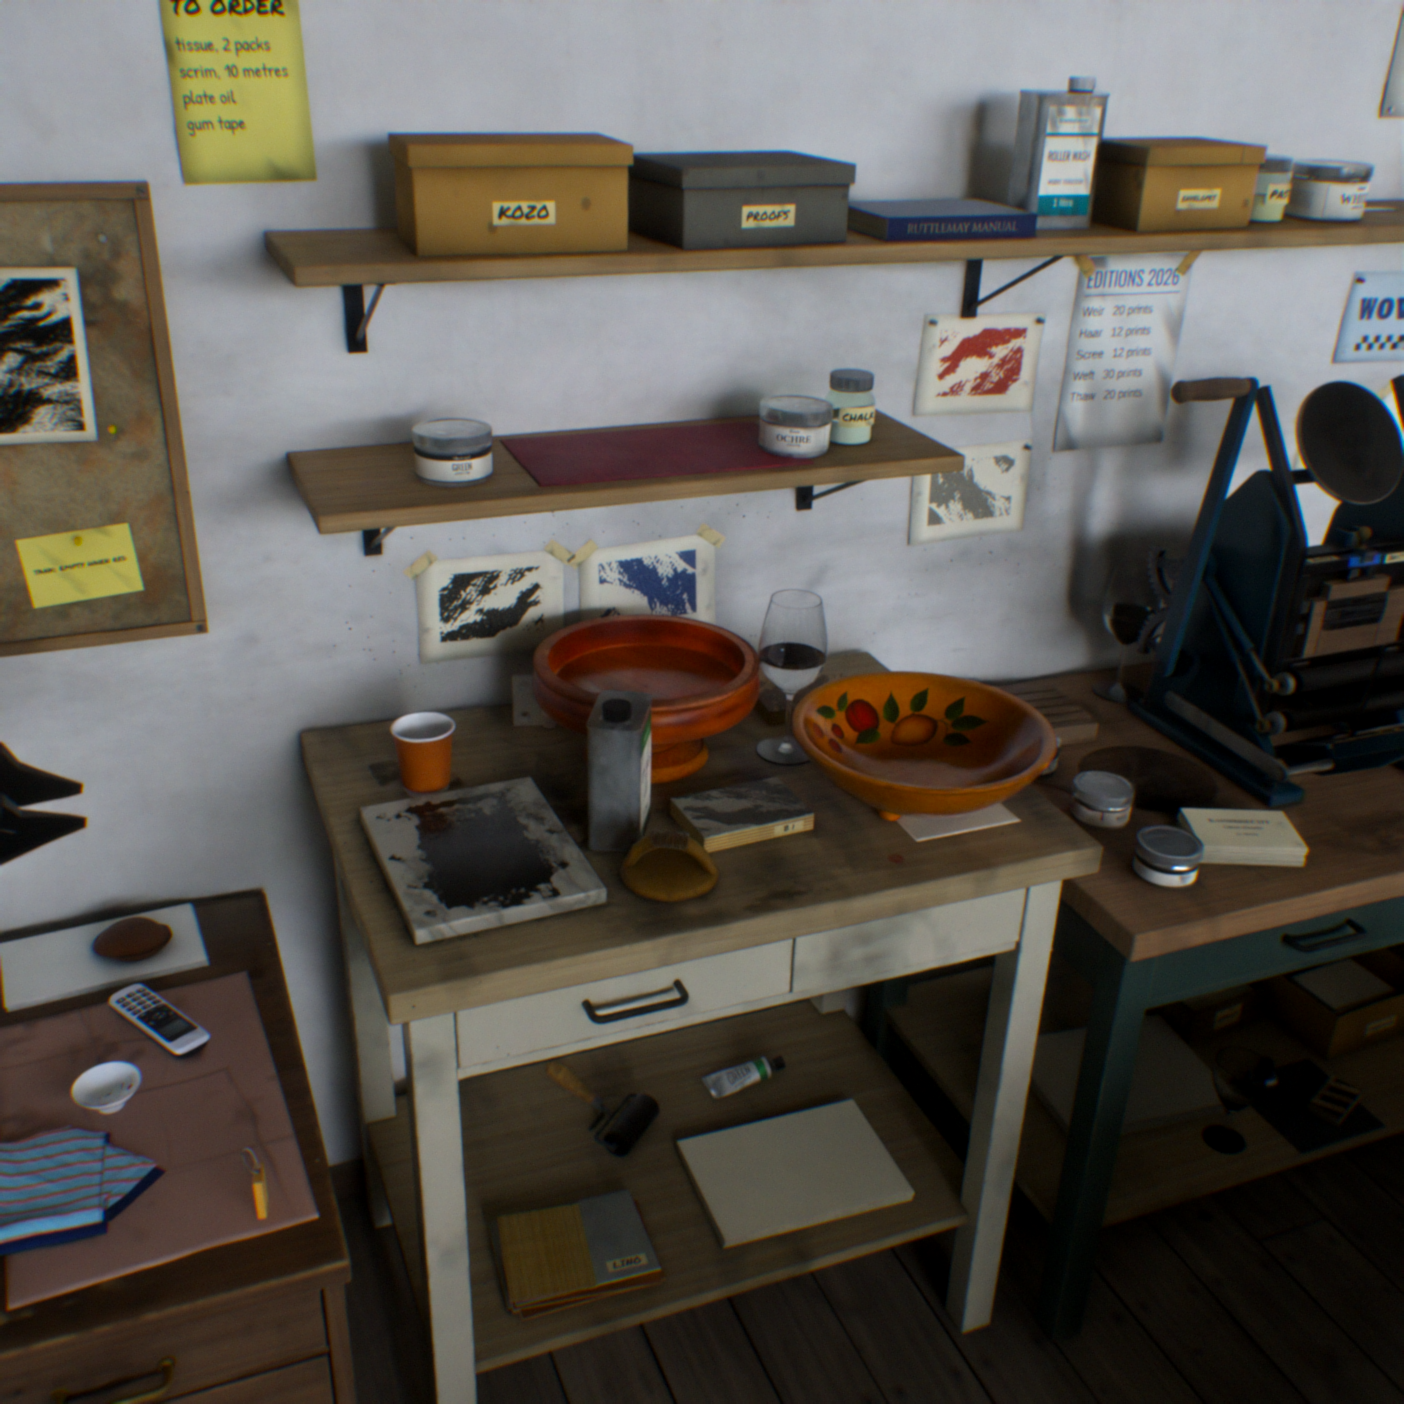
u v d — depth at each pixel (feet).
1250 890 6.129
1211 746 7.180
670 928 5.203
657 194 5.562
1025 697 7.538
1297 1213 7.819
